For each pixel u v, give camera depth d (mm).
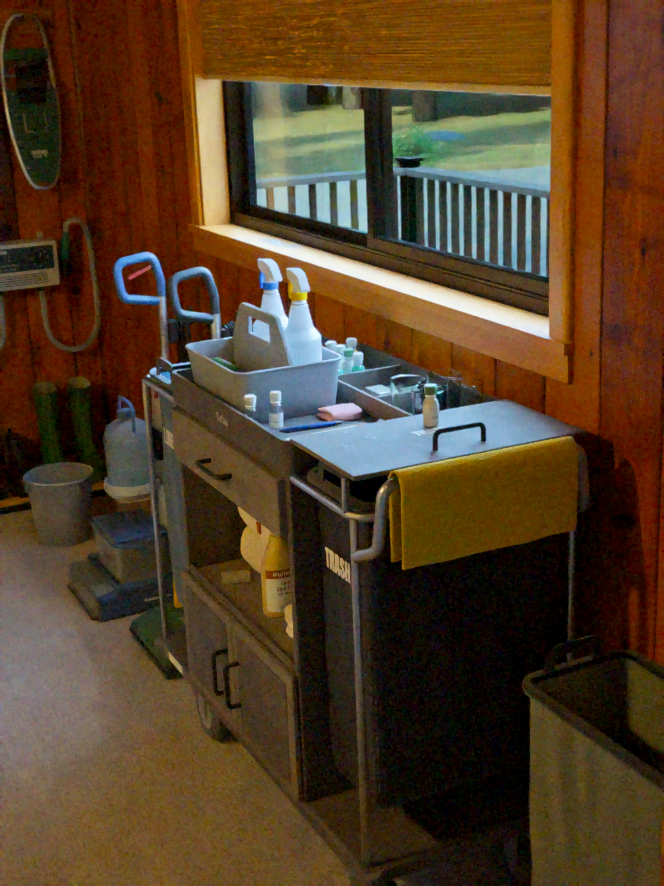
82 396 5336
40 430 5342
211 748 3377
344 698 2527
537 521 2360
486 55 2682
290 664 2649
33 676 3795
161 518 4298
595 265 2421
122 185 4920
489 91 2681
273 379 2760
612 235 2361
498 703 2538
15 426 5452
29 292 5340
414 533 2251
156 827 3050
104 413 5609
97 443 5629
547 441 2352
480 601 2456
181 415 2962
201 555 3153
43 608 4245
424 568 2378
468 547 2308
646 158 2244
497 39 2649
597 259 2412
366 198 3405
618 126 2297
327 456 2344
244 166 4194
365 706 2446
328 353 2883
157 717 3541
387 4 3013
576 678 2409
